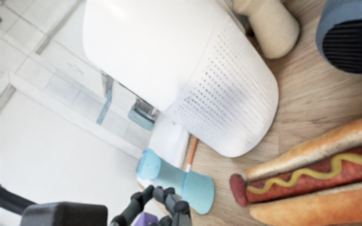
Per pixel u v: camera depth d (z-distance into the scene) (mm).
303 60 205
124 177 1411
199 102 183
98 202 1256
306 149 126
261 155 212
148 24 138
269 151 203
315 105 168
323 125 153
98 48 152
